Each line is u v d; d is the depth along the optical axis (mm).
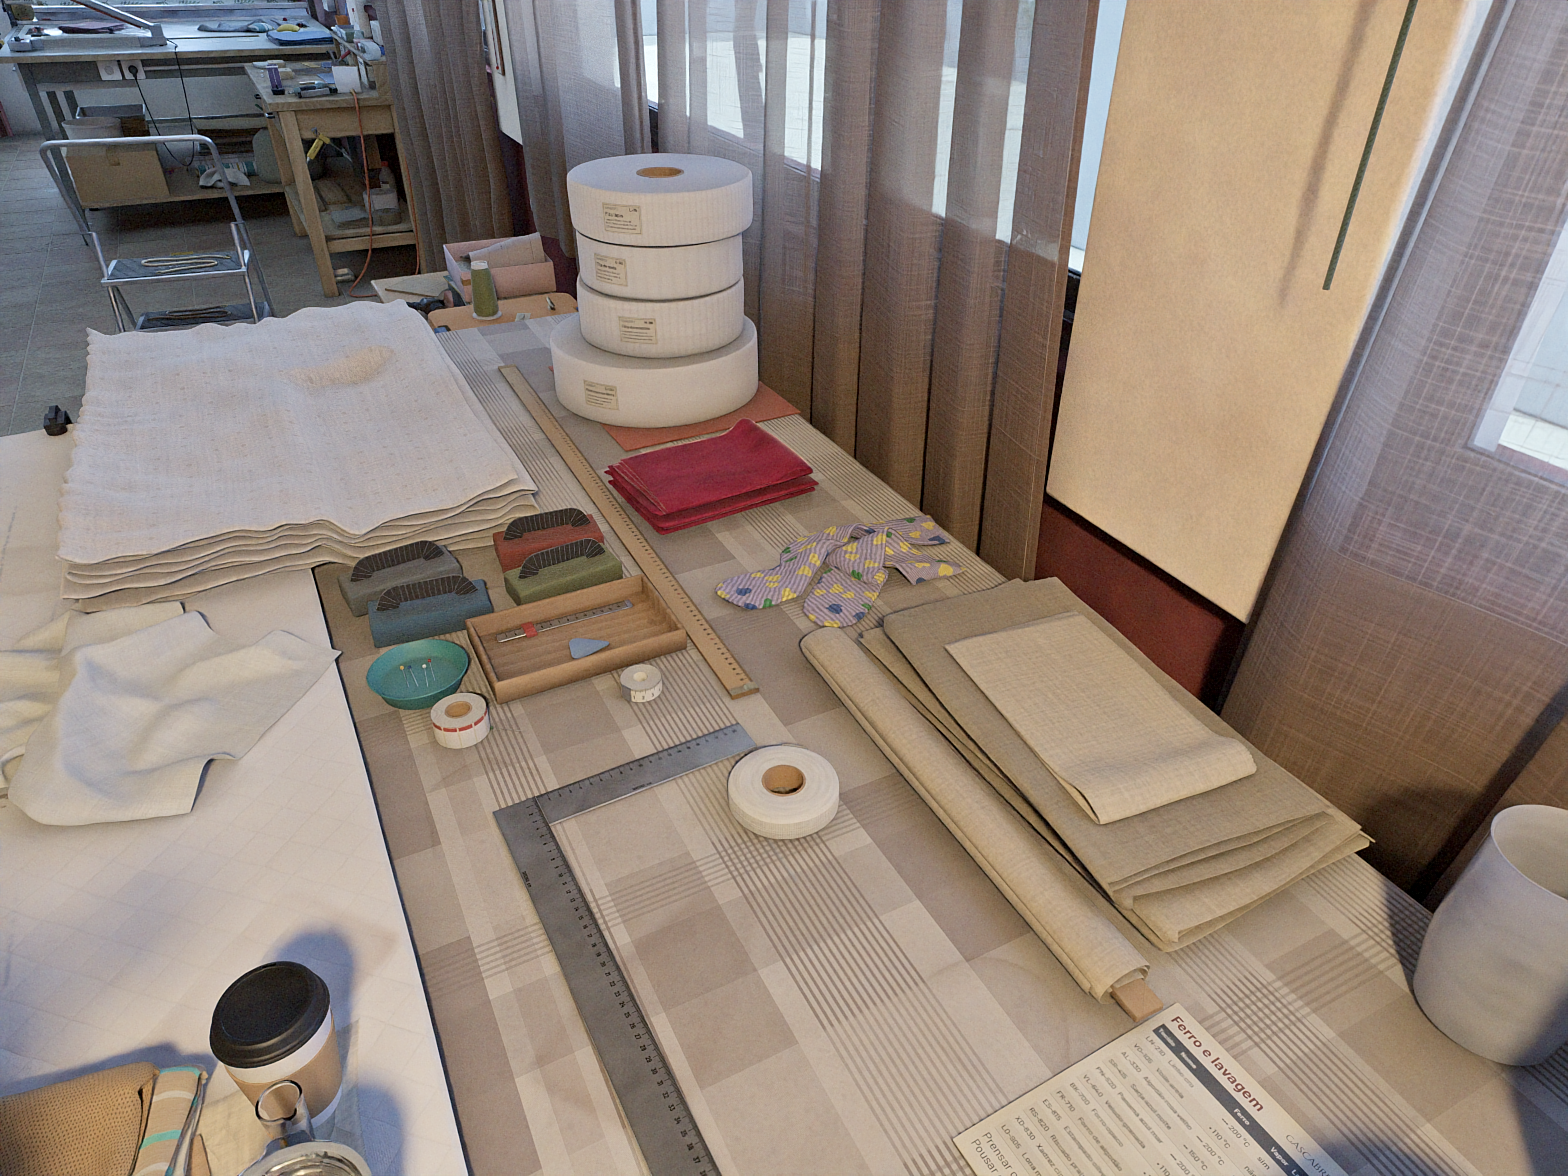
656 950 823
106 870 864
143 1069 663
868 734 1014
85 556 1123
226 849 883
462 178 3462
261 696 1043
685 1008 780
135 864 870
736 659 1125
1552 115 681
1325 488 905
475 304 2286
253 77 4889
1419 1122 715
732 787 938
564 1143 696
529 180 2926
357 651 1145
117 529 1178
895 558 1302
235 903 834
